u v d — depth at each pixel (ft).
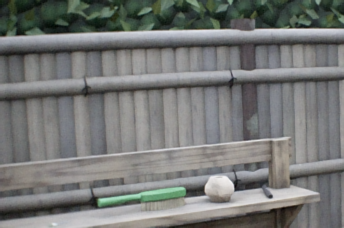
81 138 5.878
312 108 6.978
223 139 6.546
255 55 6.636
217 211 5.259
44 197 5.727
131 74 6.054
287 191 5.840
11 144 5.598
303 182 7.019
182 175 6.391
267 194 5.598
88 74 5.866
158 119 6.199
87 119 5.896
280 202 5.522
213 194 5.416
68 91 5.735
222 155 5.752
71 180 5.154
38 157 5.706
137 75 6.048
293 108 6.888
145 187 6.161
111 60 5.934
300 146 6.963
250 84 6.577
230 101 6.547
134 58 6.046
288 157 5.976
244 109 6.598
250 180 6.668
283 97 6.824
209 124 6.459
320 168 7.043
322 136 7.082
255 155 5.902
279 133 6.825
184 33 6.195
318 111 7.045
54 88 5.664
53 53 5.692
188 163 5.611
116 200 5.088
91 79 5.832
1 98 5.470
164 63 6.184
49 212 5.818
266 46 6.670
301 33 6.778
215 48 6.421
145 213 5.156
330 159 7.180
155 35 6.058
